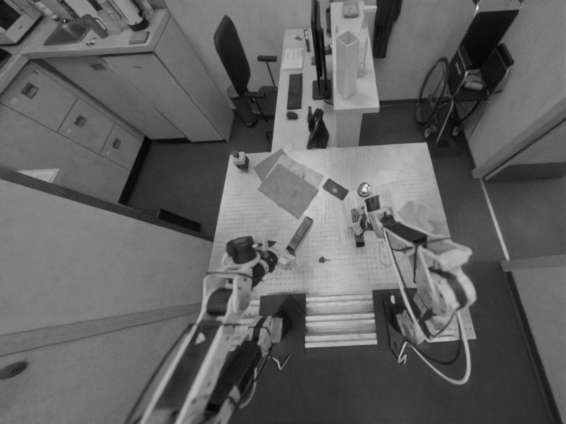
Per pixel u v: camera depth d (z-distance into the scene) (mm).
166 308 1058
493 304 1449
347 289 653
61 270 668
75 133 1479
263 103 1595
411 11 1426
